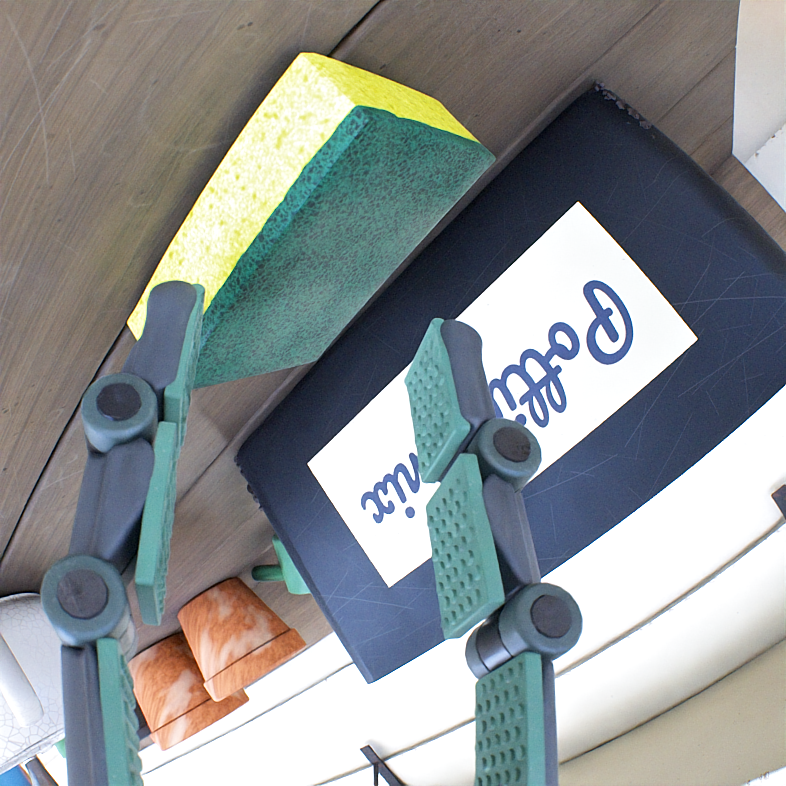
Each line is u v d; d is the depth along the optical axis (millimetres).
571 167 246
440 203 188
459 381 148
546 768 97
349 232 168
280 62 141
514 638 114
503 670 117
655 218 230
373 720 812
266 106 142
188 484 350
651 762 518
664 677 616
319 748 868
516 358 264
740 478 568
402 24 152
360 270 194
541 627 114
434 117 166
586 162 243
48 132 112
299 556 330
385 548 302
